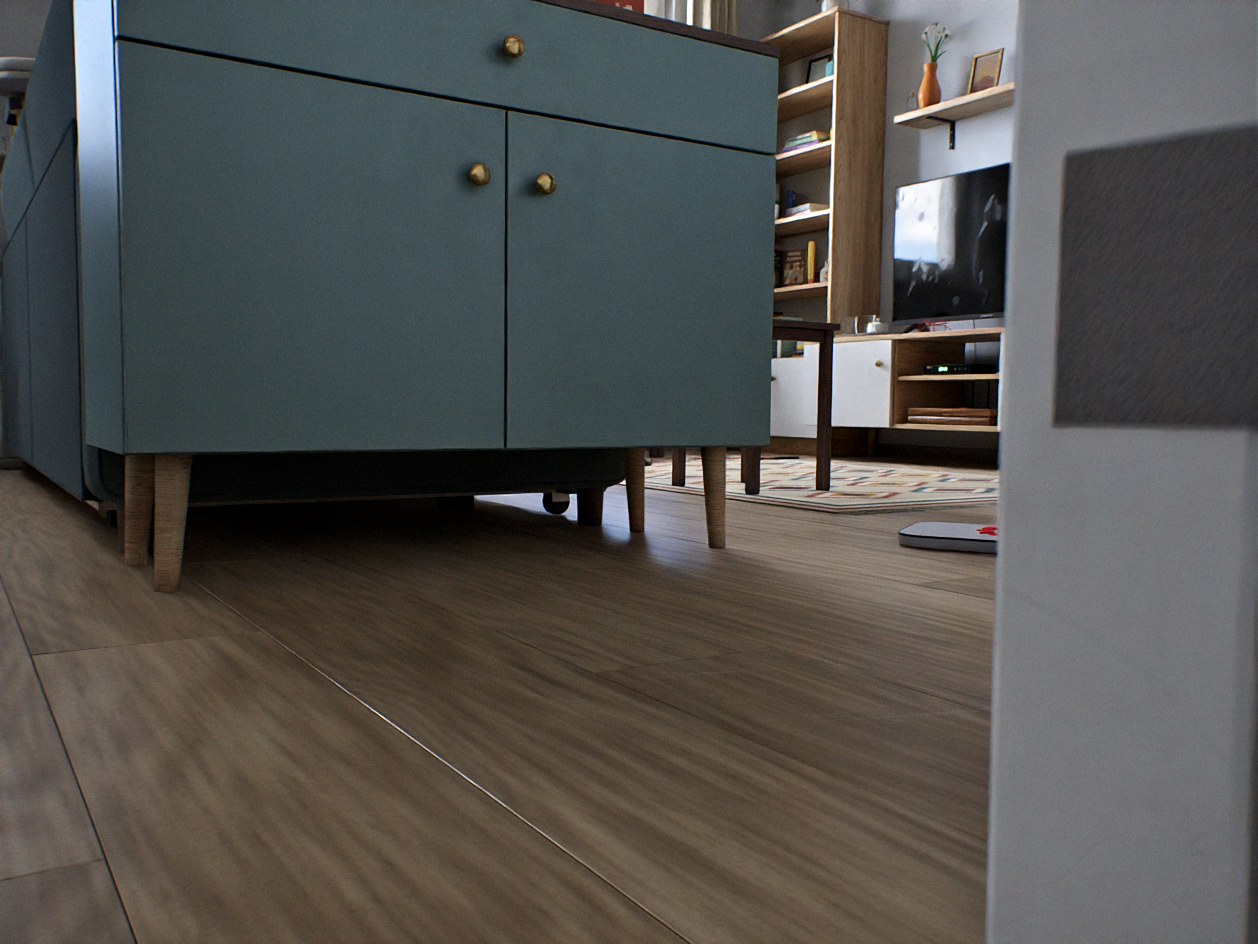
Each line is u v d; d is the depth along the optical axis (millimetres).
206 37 1185
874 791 630
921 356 4215
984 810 604
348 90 1271
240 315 1220
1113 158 171
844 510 2263
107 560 1487
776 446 5015
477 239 1369
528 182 1403
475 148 1361
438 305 1346
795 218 4830
